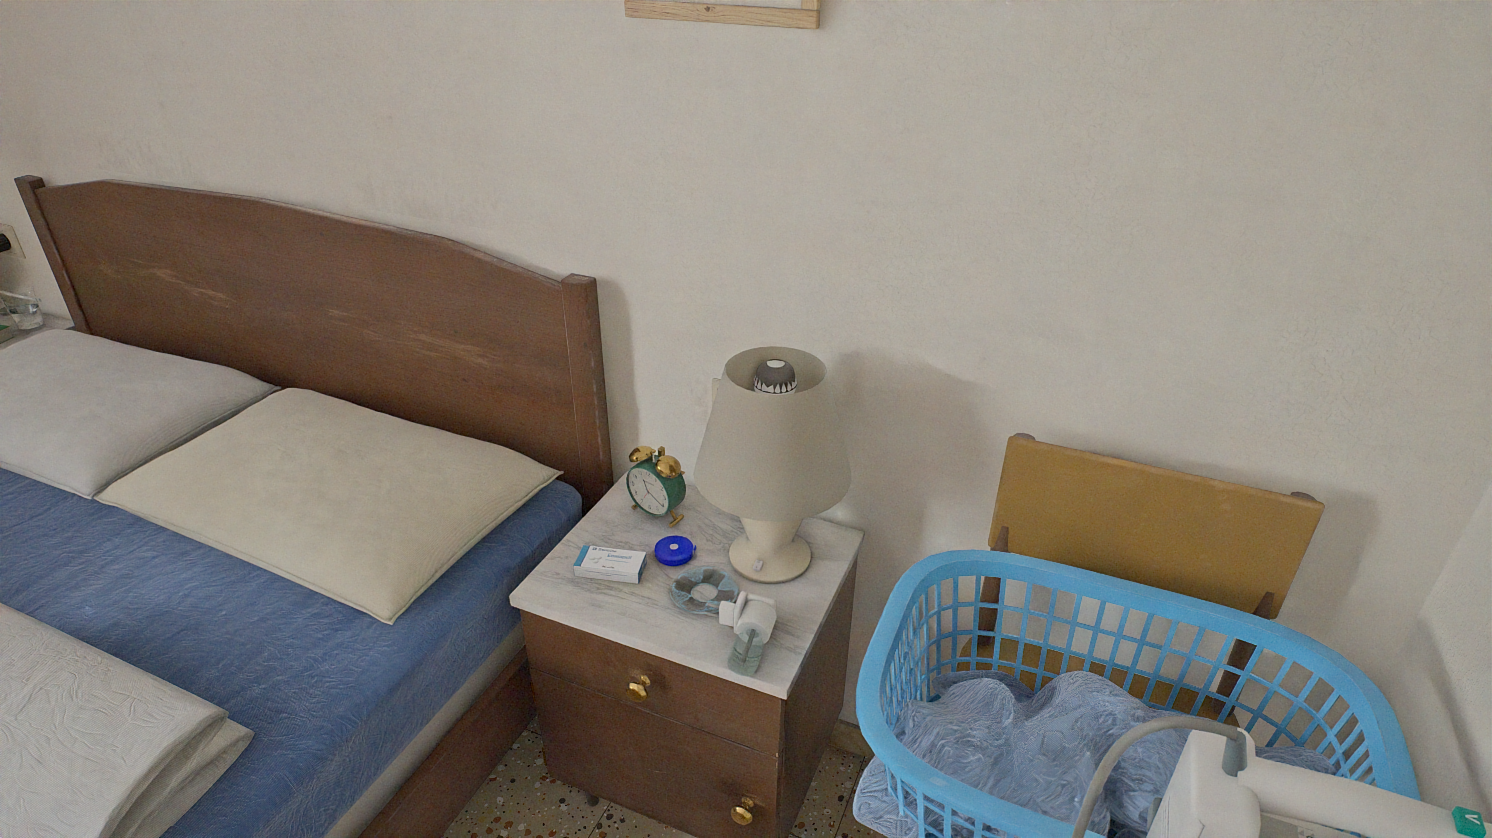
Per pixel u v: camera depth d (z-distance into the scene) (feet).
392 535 4.173
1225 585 3.760
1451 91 2.845
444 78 4.401
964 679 3.949
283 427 4.852
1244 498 3.543
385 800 4.032
